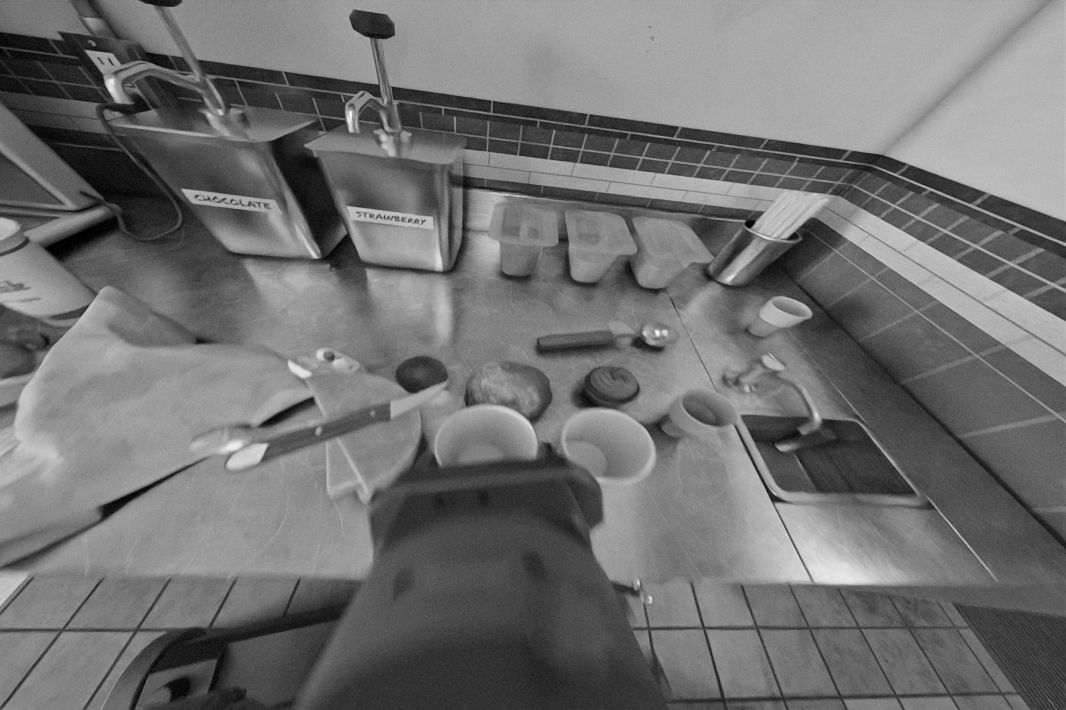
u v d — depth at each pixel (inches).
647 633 34.07
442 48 17.86
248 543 10.31
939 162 19.26
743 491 13.46
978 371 16.61
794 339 21.43
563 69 18.55
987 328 16.50
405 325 18.18
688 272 26.29
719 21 16.73
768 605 37.06
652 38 17.35
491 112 20.40
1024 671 35.29
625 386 14.29
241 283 19.12
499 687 2.26
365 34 13.26
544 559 3.66
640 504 12.60
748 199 25.26
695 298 23.62
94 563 9.55
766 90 19.24
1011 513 14.15
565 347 17.87
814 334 22.10
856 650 35.06
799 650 34.51
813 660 34.05
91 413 11.38
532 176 23.98
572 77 18.87
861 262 22.70
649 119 20.67
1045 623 38.84
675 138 21.52
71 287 14.64
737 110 20.15
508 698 2.19
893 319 20.45
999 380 15.89
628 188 24.66
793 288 26.39
